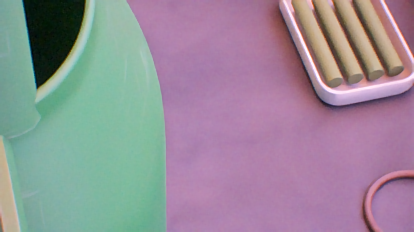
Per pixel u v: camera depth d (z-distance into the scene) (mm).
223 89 484
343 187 452
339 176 456
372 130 473
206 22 510
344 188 452
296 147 465
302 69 494
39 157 278
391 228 441
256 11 516
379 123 476
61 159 282
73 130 284
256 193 448
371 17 501
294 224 439
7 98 260
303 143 466
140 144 309
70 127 283
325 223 440
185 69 490
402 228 441
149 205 315
